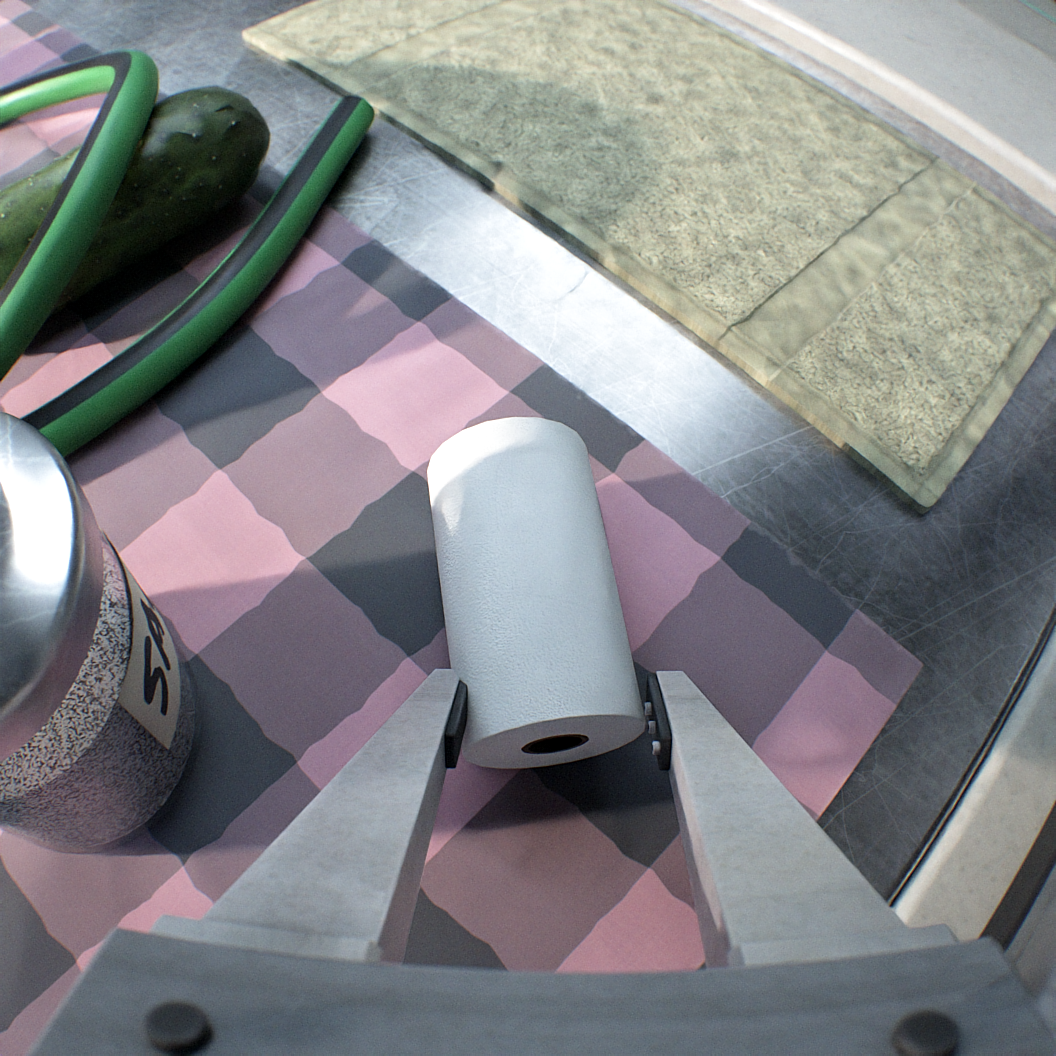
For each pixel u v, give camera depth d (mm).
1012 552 251
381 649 220
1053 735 221
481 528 196
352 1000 70
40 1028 161
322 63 341
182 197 255
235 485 239
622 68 353
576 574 191
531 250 294
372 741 156
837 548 246
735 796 135
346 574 229
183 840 190
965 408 273
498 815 201
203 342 251
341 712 211
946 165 345
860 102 370
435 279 284
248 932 94
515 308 280
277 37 352
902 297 296
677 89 348
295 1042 64
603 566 198
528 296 283
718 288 287
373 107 326
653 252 293
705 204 309
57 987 167
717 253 296
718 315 281
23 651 120
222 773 200
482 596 189
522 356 269
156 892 183
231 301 255
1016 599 243
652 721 173
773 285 291
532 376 266
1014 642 235
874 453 259
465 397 260
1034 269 316
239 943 92
